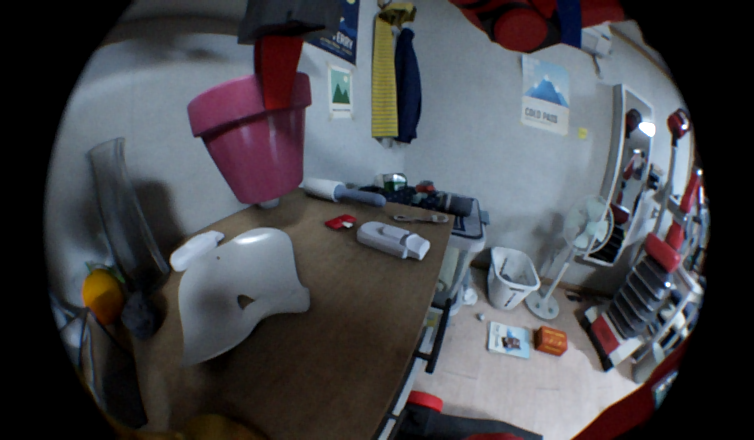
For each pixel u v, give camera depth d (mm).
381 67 732
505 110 927
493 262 1112
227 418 58
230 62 236
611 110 469
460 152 1196
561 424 300
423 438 374
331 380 110
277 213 365
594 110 566
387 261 239
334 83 547
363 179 916
